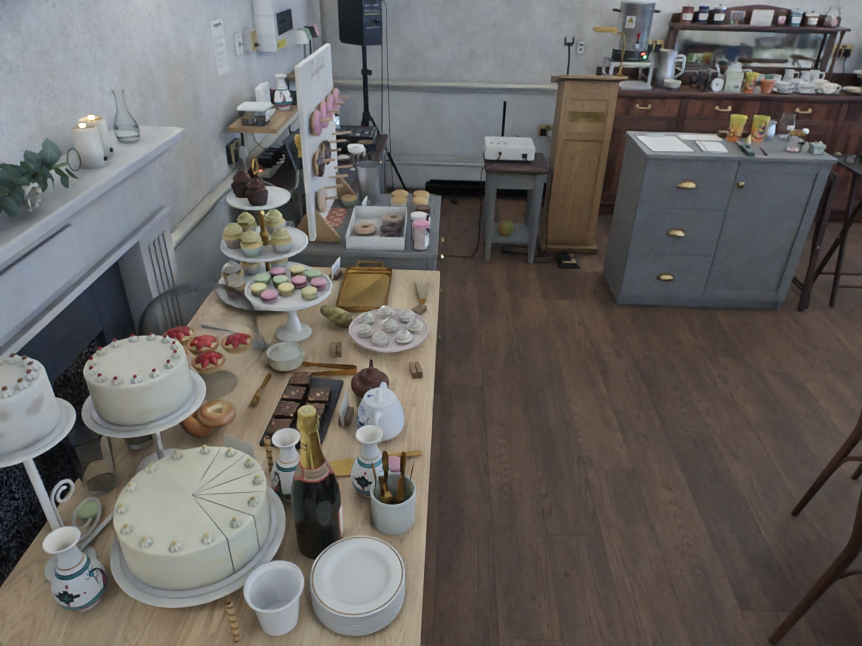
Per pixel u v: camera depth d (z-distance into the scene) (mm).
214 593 1028
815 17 4377
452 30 4659
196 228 2436
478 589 1990
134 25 1948
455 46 4714
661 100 4342
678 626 1894
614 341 3265
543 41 4675
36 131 1505
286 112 2958
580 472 2443
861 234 4578
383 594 1033
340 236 2317
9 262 1228
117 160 1574
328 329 1852
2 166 1270
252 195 1802
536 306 3568
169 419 1196
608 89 3693
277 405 1529
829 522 2251
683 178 3186
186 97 2348
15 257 1244
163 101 2162
